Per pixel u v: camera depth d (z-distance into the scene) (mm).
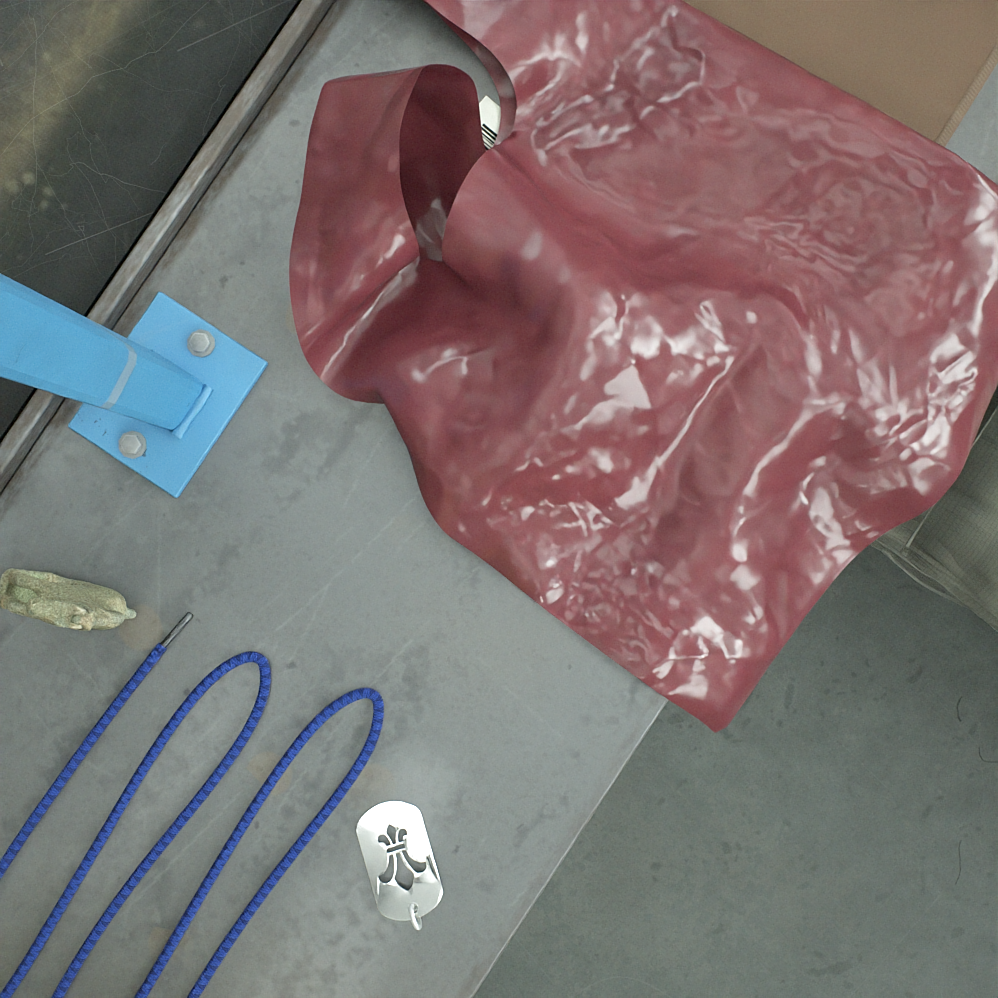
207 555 585
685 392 560
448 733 582
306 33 588
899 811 1326
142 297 589
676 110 572
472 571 585
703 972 1320
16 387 587
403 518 585
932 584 1249
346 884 580
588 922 1322
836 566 607
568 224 560
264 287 589
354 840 581
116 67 592
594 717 583
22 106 592
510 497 564
